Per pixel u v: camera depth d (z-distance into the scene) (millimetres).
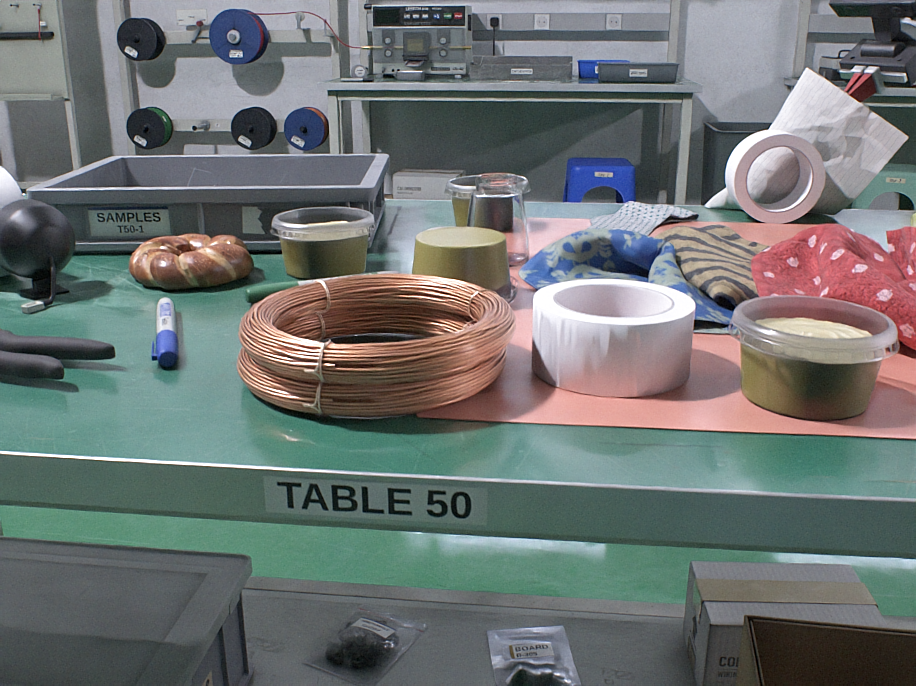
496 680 1170
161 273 794
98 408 556
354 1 4308
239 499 487
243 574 1099
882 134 1055
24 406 559
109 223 931
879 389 579
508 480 466
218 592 1064
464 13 3900
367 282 661
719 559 1793
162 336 641
